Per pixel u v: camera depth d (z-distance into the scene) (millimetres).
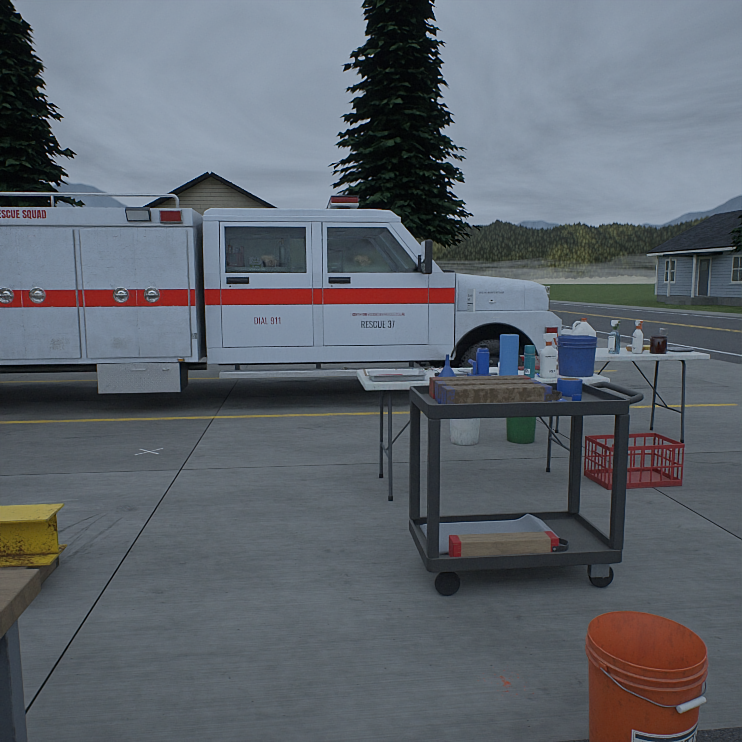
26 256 6271
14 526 2849
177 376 6580
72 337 6414
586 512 3804
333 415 6593
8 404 7255
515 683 2189
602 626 1913
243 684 2189
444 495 4115
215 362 6807
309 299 6823
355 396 7682
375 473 4593
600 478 4431
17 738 1054
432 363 8918
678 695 1655
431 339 7016
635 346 5334
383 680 2208
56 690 2160
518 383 2868
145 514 3797
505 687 2168
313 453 5135
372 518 3720
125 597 2797
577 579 2950
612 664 1704
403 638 2468
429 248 6533
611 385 3034
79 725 1989
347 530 3542
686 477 4473
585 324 5273
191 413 6720
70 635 2497
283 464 4828
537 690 2151
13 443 5490
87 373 9714
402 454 5096
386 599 2771
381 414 4397
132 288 6412
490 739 1922
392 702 2092
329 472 4621
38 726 1985
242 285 6733
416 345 7009
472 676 2229
